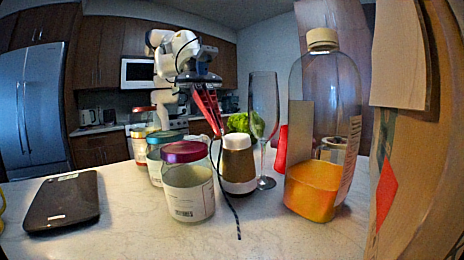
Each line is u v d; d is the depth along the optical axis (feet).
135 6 4.309
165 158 0.536
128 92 5.758
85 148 3.255
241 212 0.673
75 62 3.182
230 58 8.731
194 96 1.000
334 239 0.408
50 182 0.518
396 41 0.200
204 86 1.048
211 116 0.971
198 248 0.446
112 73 4.372
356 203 0.581
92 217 0.424
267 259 0.388
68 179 0.646
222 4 5.809
